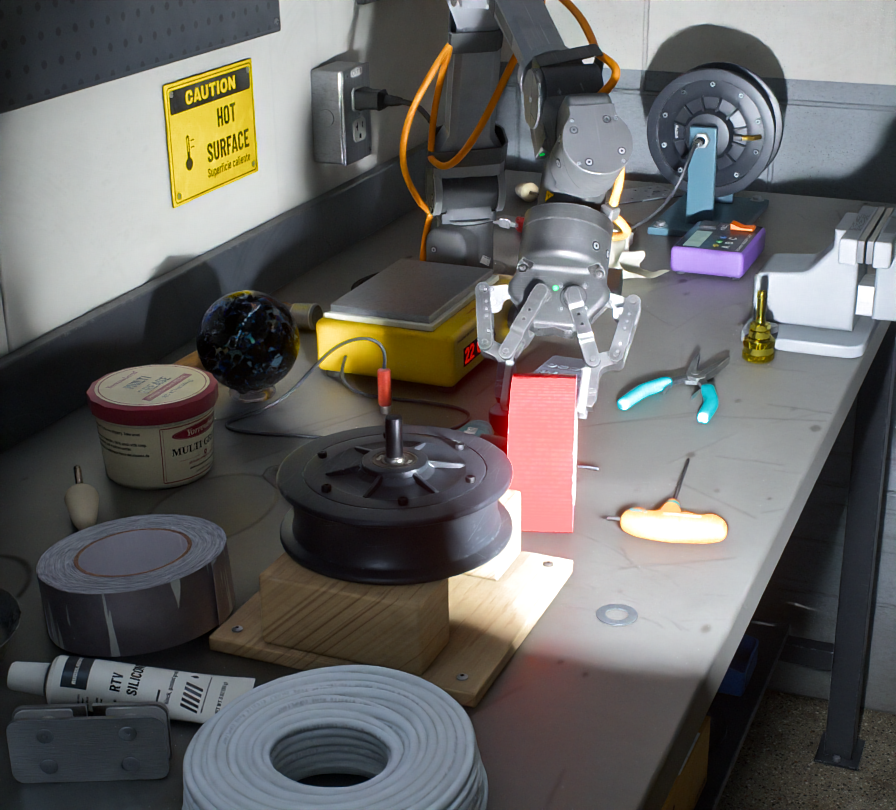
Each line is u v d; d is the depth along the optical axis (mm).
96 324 1500
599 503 1286
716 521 1207
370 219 2044
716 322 1711
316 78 1872
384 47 2058
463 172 1707
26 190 1404
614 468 1351
